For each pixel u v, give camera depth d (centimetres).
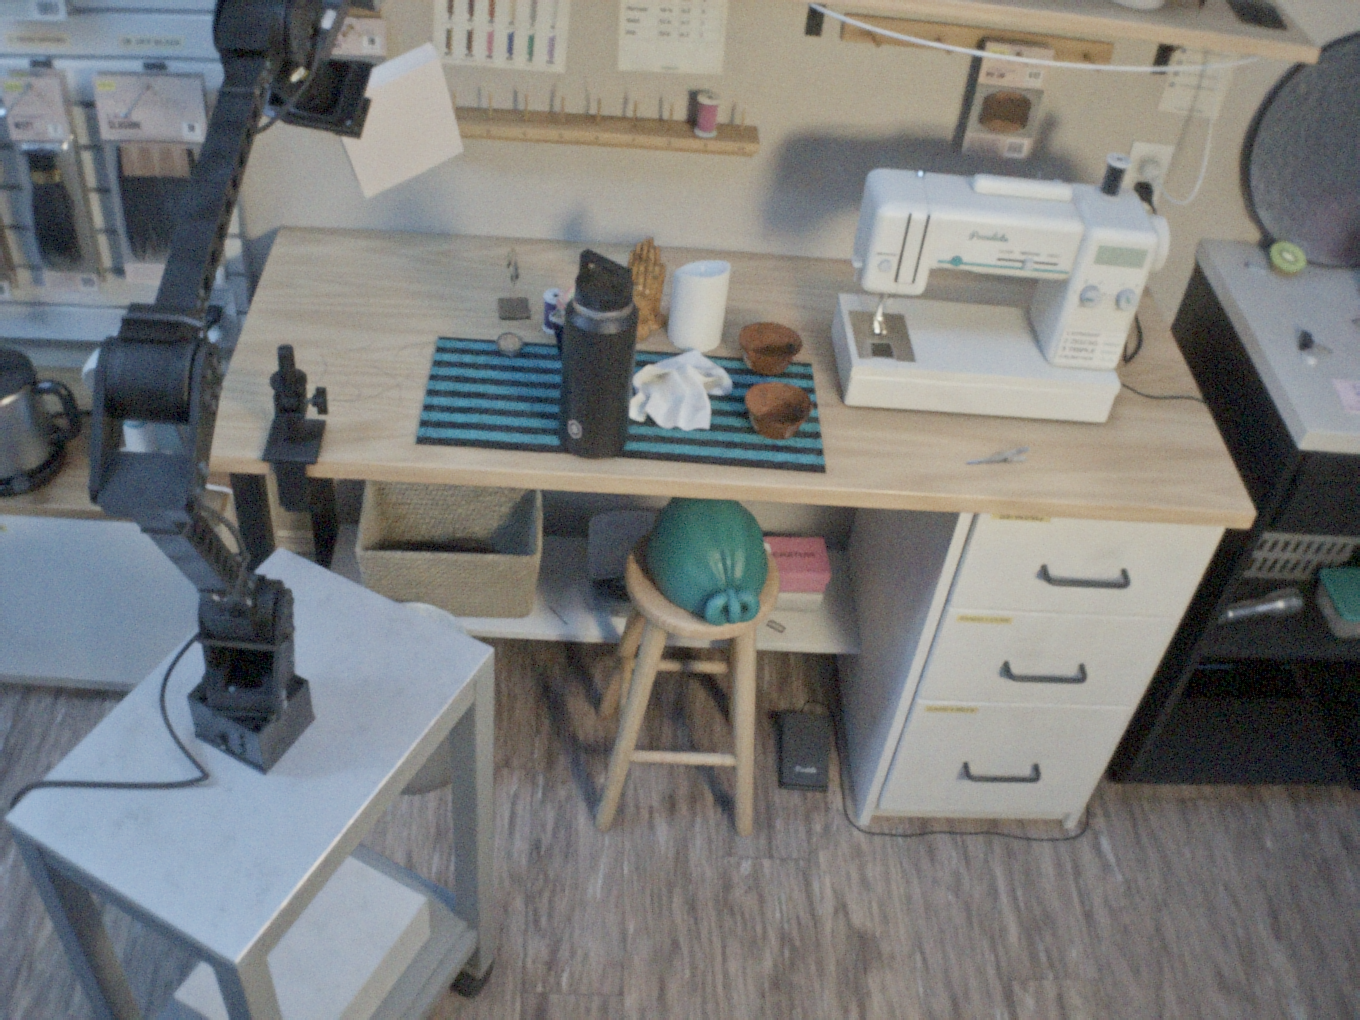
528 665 256.8
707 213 213.2
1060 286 184.0
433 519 248.3
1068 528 186.5
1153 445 190.8
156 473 101.9
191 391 100.6
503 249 212.5
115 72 189.9
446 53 194.2
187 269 106.7
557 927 217.4
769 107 200.9
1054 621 199.2
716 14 190.7
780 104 200.6
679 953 215.7
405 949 182.9
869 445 185.1
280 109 130.3
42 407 205.8
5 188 205.8
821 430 186.6
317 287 201.4
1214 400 210.1
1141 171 205.8
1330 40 192.0
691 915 221.0
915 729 215.8
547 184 209.4
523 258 211.1
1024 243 176.6
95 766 139.4
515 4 189.3
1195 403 199.1
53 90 188.2
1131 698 211.7
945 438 187.7
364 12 188.5
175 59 192.4
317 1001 170.7
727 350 198.0
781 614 247.1
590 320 164.4
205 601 131.9
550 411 184.0
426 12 190.0
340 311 197.4
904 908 224.9
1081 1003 213.7
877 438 186.4
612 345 165.9
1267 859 236.6
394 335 194.2
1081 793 228.8
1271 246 216.2
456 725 162.5
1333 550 225.6
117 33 188.4
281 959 174.5
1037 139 204.3
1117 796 244.9
